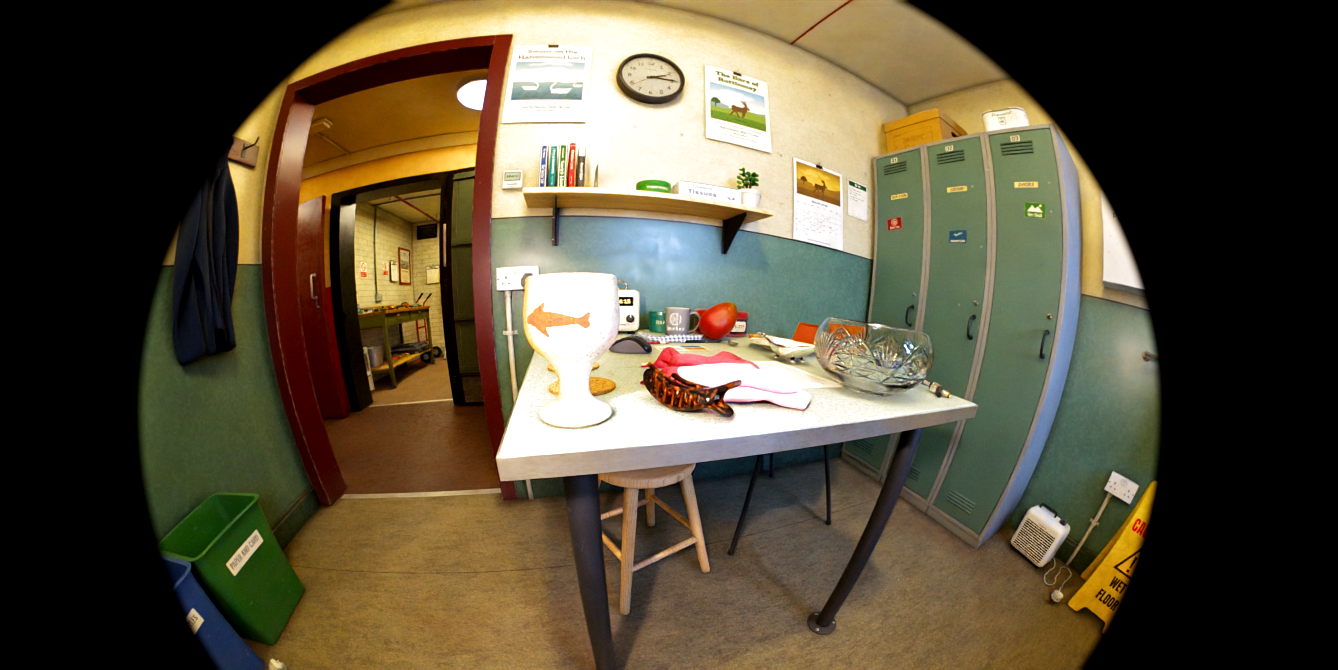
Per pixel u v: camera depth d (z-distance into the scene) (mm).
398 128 1394
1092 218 433
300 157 653
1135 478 412
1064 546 697
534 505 1336
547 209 996
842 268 1365
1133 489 407
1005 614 601
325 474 1121
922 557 959
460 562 975
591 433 306
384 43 474
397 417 2243
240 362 674
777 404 387
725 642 746
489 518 1226
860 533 1144
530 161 908
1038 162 433
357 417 2211
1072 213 438
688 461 307
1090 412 641
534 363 613
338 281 1920
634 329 1074
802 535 1166
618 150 964
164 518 280
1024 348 733
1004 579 739
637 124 934
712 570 1016
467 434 1999
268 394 841
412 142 1634
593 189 854
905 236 1146
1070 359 714
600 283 270
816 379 540
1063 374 712
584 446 280
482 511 1264
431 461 1631
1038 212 527
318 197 1459
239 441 666
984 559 865
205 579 299
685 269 1203
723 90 919
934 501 1165
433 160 1802
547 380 489
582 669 660
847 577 678
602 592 452
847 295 1427
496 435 1240
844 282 1396
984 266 821
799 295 1362
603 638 497
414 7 413
